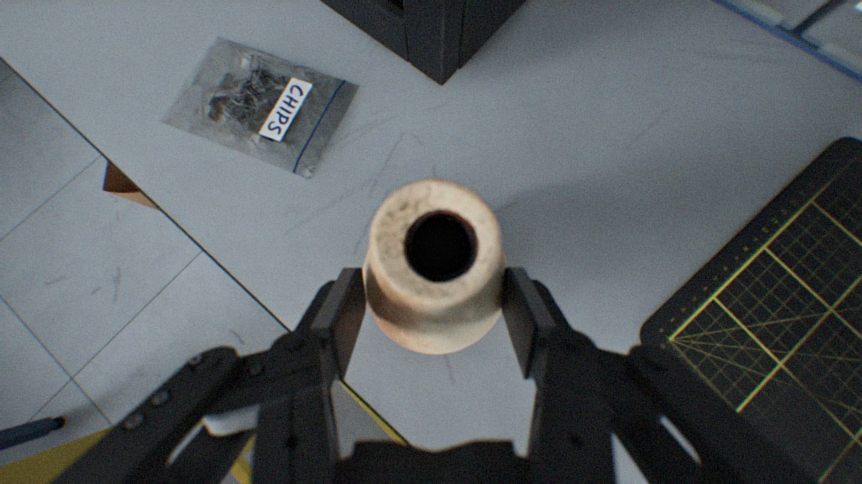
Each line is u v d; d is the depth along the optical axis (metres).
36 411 0.943
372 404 0.170
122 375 0.967
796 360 0.172
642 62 0.221
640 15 0.231
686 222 0.194
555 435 0.051
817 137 0.207
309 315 0.095
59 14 0.232
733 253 0.186
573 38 0.226
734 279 0.183
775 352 0.173
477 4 0.169
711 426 0.057
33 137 1.161
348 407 0.944
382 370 0.174
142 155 0.205
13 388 0.958
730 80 0.218
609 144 0.206
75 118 0.212
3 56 0.223
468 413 0.169
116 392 0.955
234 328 0.999
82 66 0.221
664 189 0.199
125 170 0.202
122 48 0.225
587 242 0.191
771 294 0.180
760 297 0.180
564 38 0.226
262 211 0.196
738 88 0.216
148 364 0.974
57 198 1.104
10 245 1.064
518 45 0.225
